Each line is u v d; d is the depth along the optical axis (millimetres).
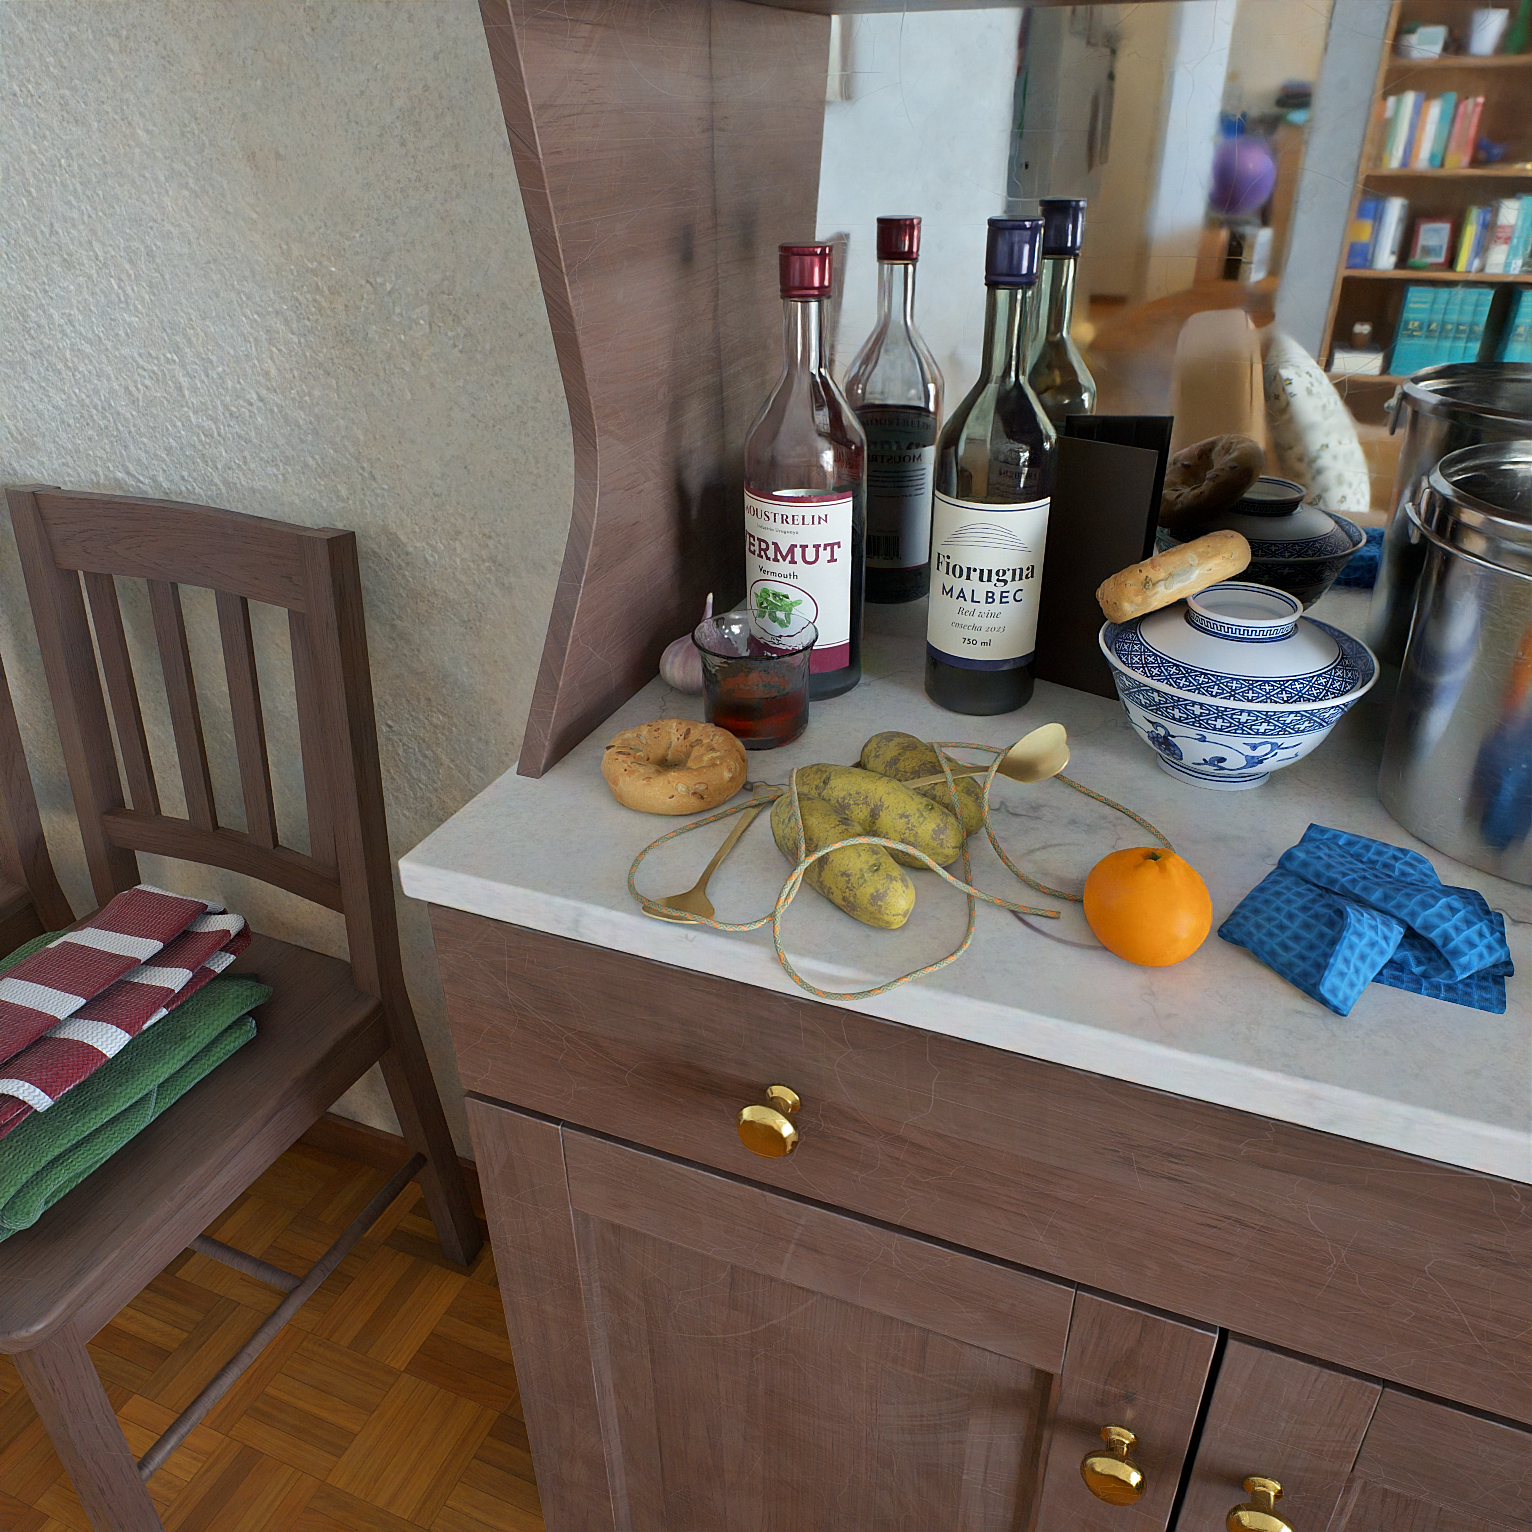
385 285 964
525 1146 731
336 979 1216
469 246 920
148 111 973
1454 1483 570
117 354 1106
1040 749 642
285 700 1238
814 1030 592
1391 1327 540
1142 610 675
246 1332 1369
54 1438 945
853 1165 627
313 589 1031
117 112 985
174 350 1078
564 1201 742
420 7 848
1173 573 664
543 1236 769
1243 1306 569
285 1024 1158
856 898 575
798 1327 715
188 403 1101
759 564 772
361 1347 1351
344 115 909
